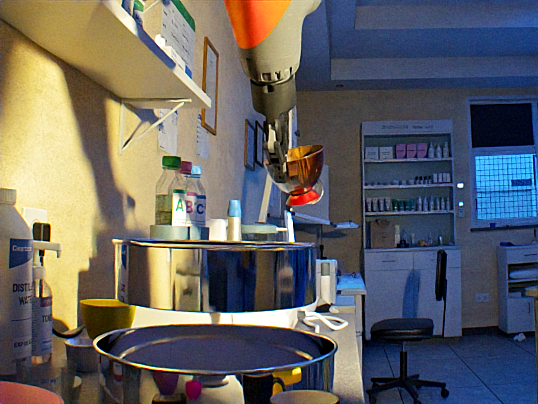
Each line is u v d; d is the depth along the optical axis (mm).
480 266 6111
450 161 6239
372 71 6154
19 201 929
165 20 1839
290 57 911
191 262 567
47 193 1034
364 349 5476
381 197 6308
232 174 2948
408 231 6211
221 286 565
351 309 2976
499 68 6099
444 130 6208
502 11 5283
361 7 5349
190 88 1340
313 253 662
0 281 648
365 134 6254
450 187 6230
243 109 3328
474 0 5211
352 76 6151
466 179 6334
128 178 1478
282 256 603
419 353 5185
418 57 6159
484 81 6274
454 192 6070
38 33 953
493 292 6038
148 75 1224
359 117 6545
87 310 899
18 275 667
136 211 1528
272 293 586
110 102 1371
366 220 6260
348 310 2975
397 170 6366
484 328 5943
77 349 743
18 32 944
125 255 605
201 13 2338
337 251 6224
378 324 3869
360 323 3440
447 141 6412
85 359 744
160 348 757
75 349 743
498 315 5947
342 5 4741
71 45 1020
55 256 1049
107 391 556
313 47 5077
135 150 1540
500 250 5972
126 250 605
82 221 1184
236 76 3121
